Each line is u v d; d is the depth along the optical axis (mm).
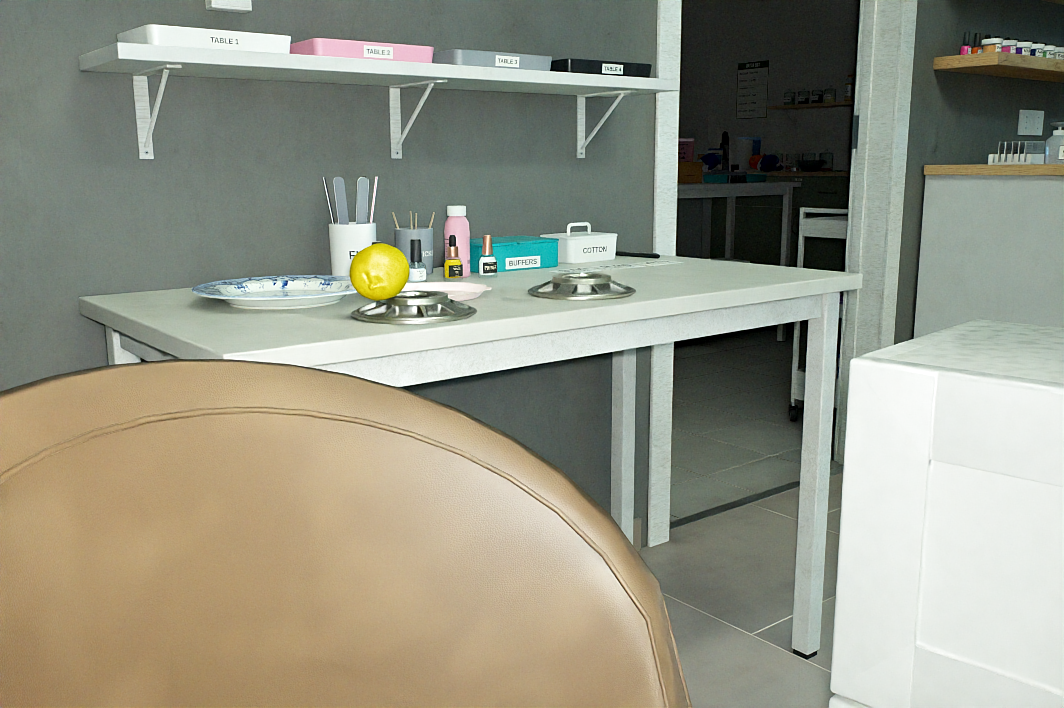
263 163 1705
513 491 645
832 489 2897
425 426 634
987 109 3179
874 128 2907
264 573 575
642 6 2191
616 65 1926
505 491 644
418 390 1978
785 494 2856
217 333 1186
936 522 963
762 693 1786
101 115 1531
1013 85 3259
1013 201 2789
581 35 2097
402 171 1878
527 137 2050
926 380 942
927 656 983
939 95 2992
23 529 439
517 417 2150
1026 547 905
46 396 470
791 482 2959
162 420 526
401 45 1627
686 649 1950
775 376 4434
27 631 432
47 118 1485
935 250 2995
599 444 2319
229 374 567
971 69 2944
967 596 952
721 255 7016
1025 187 2758
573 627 647
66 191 1517
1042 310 2764
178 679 528
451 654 643
